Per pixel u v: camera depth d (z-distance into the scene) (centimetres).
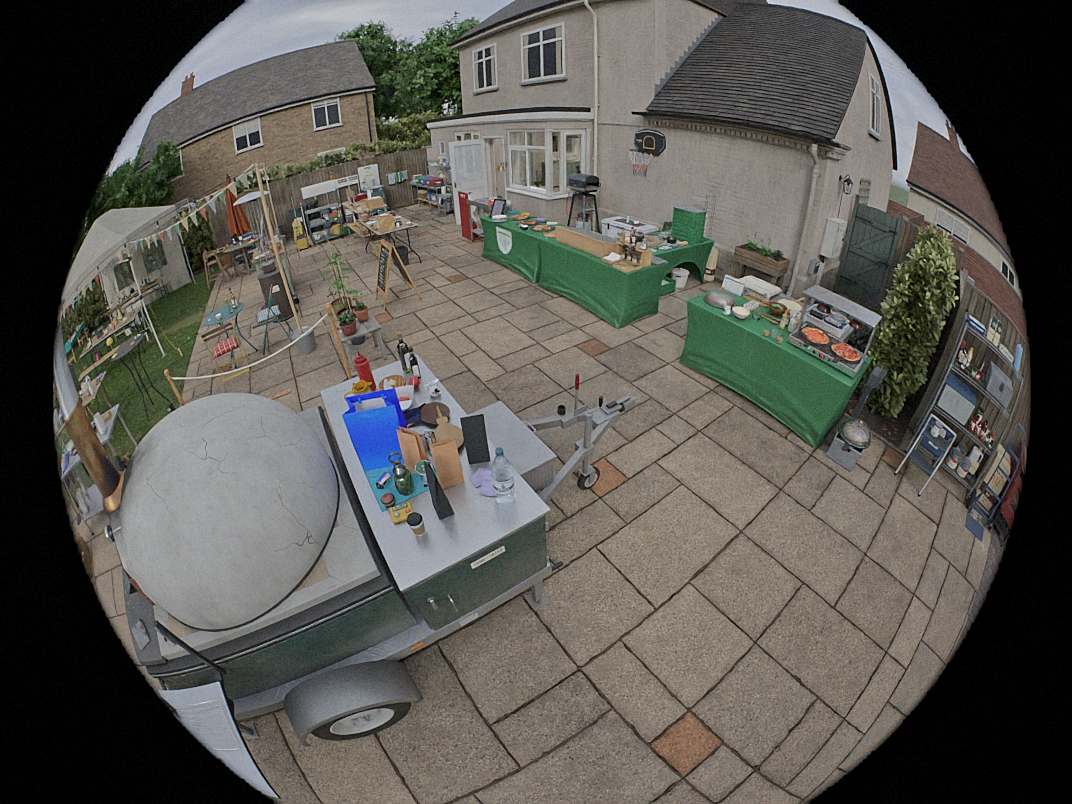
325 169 988.0
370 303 586.3
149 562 95.6
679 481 305.3
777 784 116.8
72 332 606.5
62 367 69.3
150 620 103.4
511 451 238.6
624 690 184.7
